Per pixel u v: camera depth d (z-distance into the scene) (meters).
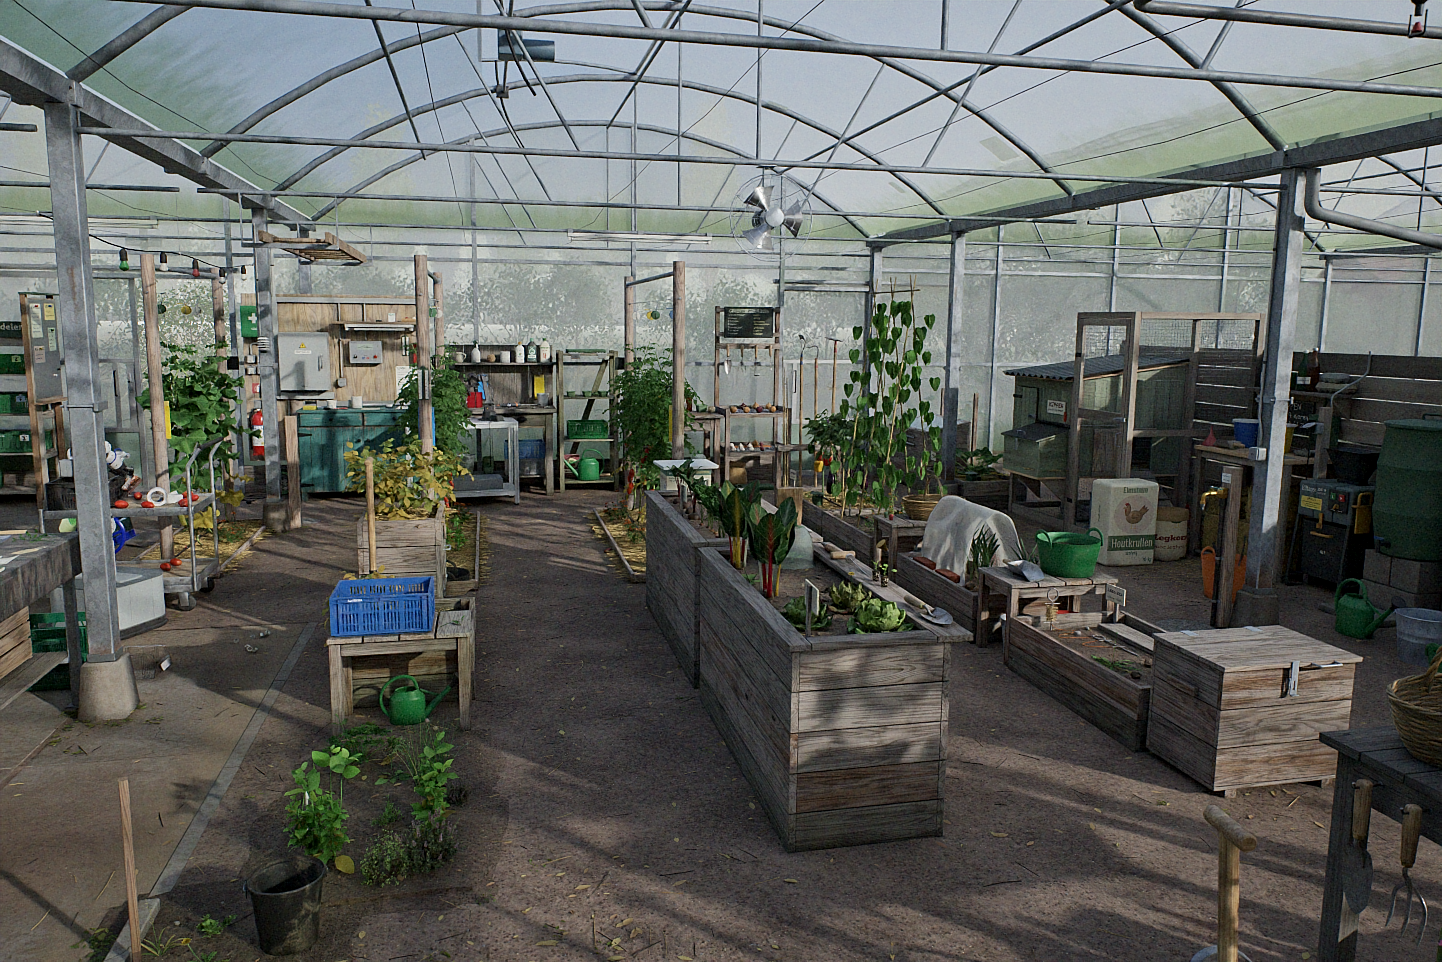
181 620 5.845
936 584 5.974
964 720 4.487
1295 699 3.777
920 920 2.978
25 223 7.608
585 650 5.386
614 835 3.451
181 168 5.857
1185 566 7.426
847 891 3.125
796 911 3.015
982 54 2.867
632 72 8.432
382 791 3.712
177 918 2.942
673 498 6.168
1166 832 3.512
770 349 10.817
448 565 6.963
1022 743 4.245
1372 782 2.267
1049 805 3.701
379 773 3.863
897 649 3.327
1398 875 3.249
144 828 3.469
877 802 3.392
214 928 2.857
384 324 9.896
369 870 3.110
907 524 6.656
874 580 4.039
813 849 3.363
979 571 5.462
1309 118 5.117
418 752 4.057
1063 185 7.277
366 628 4.184
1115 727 4.286
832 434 8.177
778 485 9.258
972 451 10.654
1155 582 6.947
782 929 2.924
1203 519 8.478
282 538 8.051
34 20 3.616
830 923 2.957
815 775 3.326
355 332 10.029
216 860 3.266
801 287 11.087
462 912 2.992
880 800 3.394
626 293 8.854
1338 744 2.333
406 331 10.135
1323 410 6.791
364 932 2.885
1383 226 5.419
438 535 5.328
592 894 3.093
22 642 4.379
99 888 3.102
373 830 3.436
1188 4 1.961
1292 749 3.808
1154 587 6.815
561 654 5.319
